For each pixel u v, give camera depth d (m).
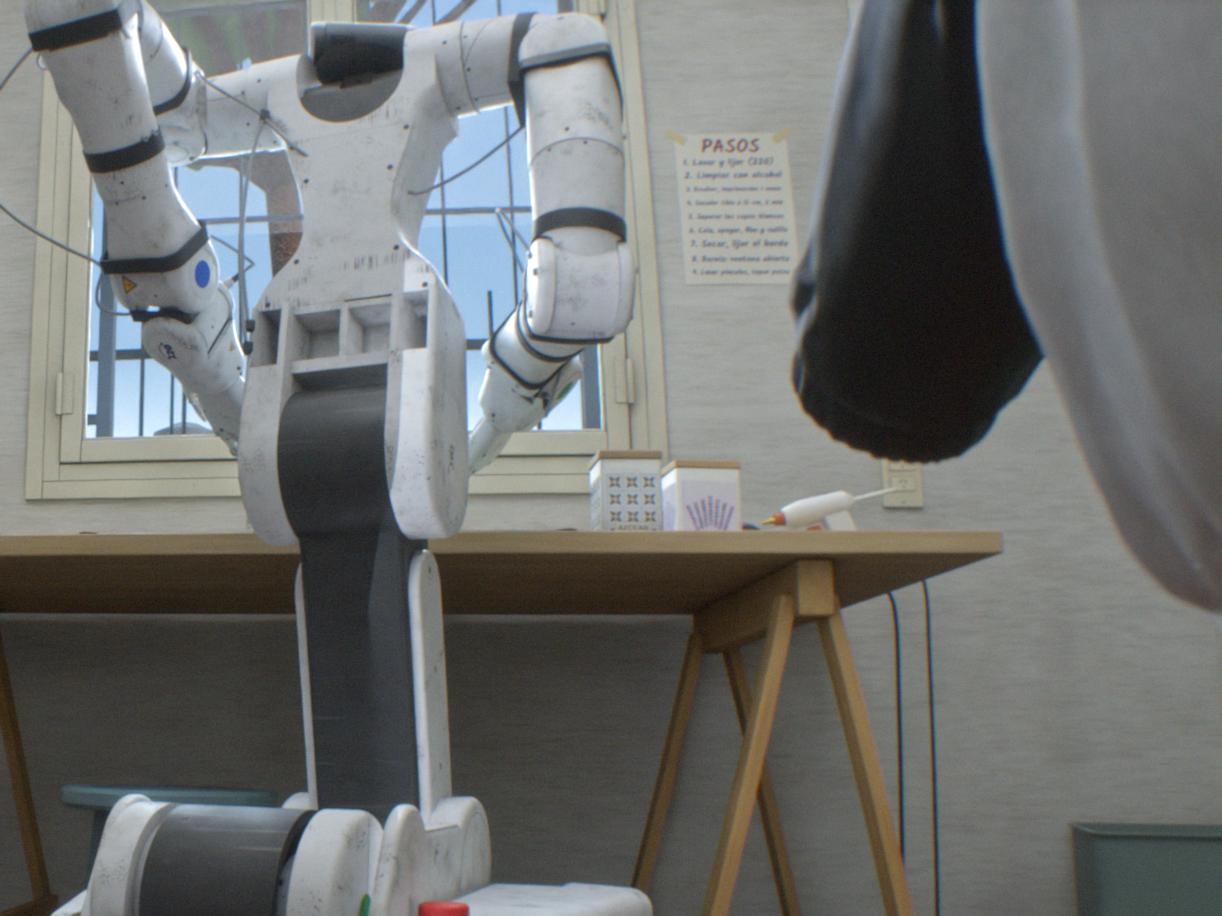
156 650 2.323
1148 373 0.167
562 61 1.190
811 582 1.454
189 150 1.438
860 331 0.385
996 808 1.949
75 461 2.382
